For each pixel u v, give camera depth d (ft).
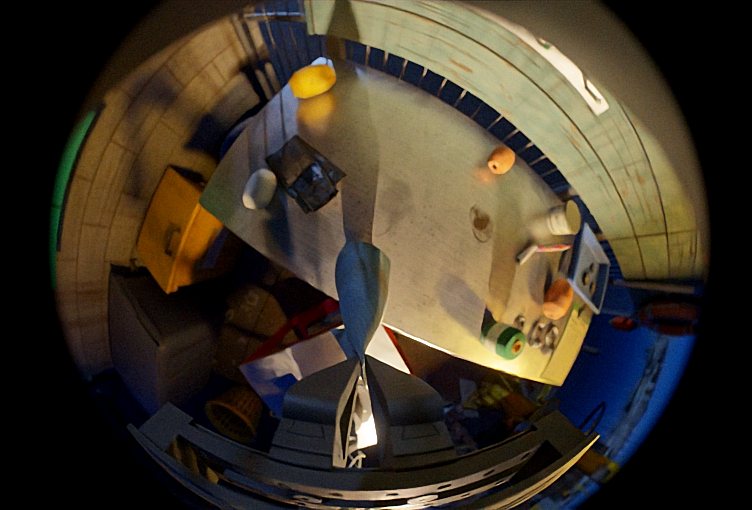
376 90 1.455
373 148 1.405
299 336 3.913
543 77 0.750
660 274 0.746
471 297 1.411
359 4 0.789
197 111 1.977
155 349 1.173
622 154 0.656
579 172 1.203
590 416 1.093
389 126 1.436
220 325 2.930
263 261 3.943
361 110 1.421
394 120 1.446
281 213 1.293
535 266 1.515
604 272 1.597
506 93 1.100
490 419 4.274
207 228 2.386
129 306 1.147
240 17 1.072
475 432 4.181
